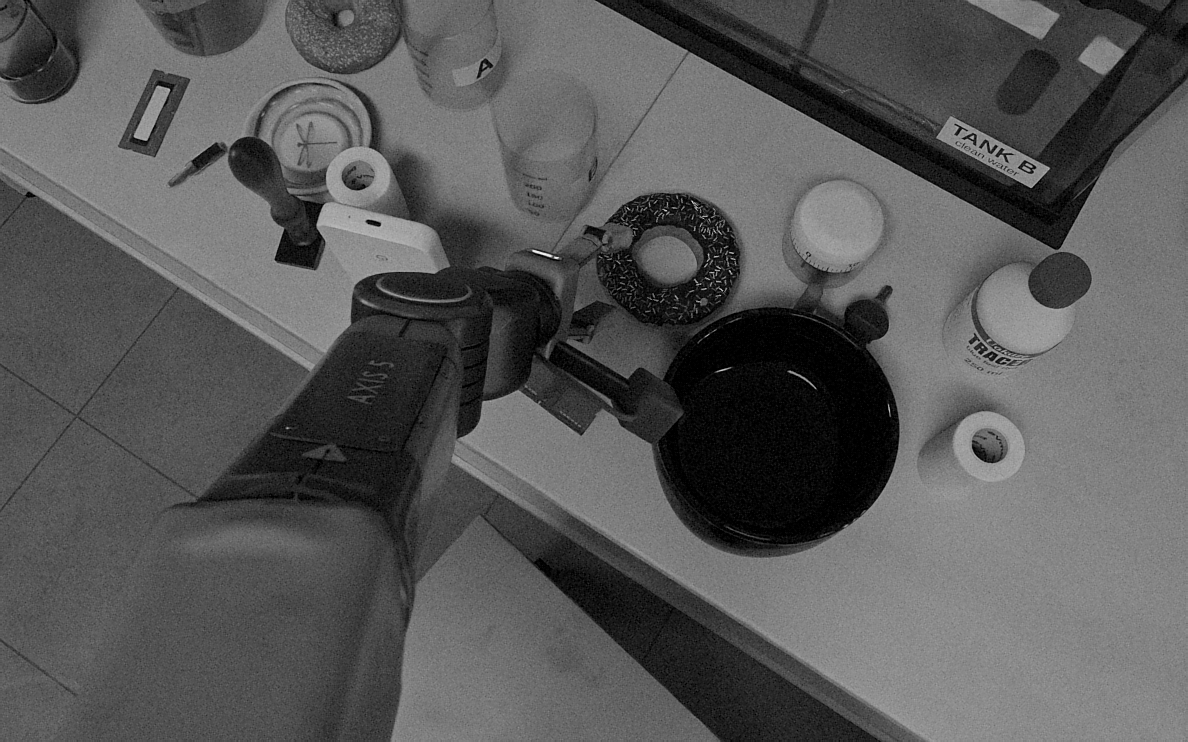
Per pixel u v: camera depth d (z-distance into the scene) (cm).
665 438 60.5
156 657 19.3
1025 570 66.0
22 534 143.1
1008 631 64.9
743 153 74.6
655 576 123.9
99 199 74.0
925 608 65.4
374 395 30.2
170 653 19.4
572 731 75.6
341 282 72.0
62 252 155.0
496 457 68.4
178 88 76.3
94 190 74.2
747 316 62.4
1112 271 71.8
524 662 77.0
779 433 67.9
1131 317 70.8
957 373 69.8
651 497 67.5
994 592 65.6
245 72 76.9
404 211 70.7
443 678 76.7
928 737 63.2
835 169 74.2
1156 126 74.9
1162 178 73.7
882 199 73.5
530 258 49.6
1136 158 74.2
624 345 70.5
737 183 73.9
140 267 154.2
